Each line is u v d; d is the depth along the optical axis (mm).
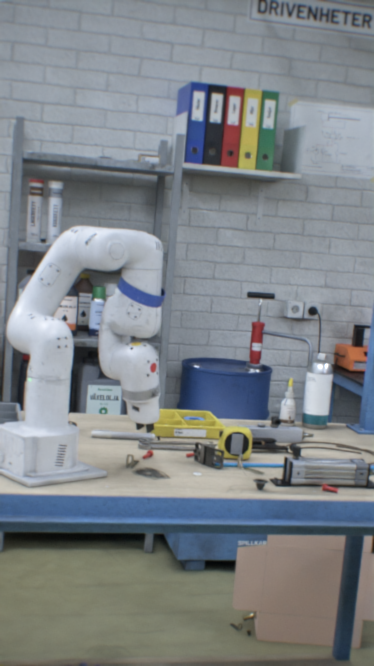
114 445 2081
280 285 4356
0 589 3489
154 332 1884
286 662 2551
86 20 3966
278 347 4409
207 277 4277
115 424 2290
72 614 3326
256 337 4071
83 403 3888
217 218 4237
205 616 3406
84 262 1828
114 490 1740
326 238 4361
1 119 3967
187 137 3856
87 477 1795
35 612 3316
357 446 2278
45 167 4040
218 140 3880
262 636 3245
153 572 3787
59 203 3718
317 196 4316
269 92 3892
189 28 4060
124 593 3551
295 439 2256
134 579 3697
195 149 3911
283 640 3248
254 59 4142
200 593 3614
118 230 1816
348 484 1895
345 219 4364
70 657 3004
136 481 1812
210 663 2508
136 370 1881
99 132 4061
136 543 4106
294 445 1891
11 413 2206
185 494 1754
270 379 4071
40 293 1860
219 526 1800
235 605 3226
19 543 3983
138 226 4170
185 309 4283
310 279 4381
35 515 1683
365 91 4273
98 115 4047
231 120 3880
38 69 3962
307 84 4212
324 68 4215
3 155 3995
